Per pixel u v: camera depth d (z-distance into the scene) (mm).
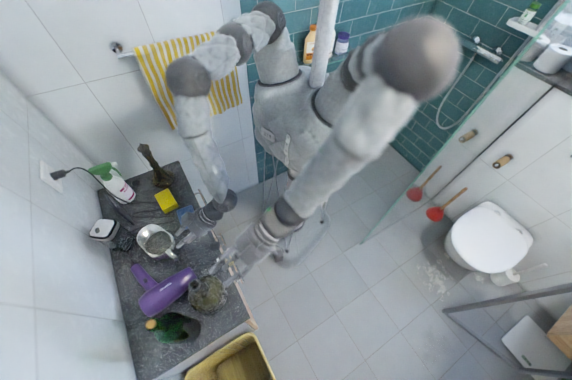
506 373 1470
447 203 1884
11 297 474
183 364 897
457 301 1686
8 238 529
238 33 617
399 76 279
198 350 779
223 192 690
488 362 1497
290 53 786
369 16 1420
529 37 1236
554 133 1263
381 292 1695
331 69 1579
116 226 843
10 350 427
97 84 966
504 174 1546
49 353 497
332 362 1459
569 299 1520
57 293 591
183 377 1063
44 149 832
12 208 578
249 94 1388
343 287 1702
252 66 1264
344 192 2149
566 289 941
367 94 312
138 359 757
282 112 809
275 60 780
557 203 1373
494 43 1446
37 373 454
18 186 631
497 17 1387
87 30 834
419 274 1777
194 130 568
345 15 1329
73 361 545
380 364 1465
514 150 1446
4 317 443
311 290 1681
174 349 776
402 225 1994
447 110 1849
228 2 992
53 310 556
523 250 1433
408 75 272
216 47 576
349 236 1918
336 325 1569
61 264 652
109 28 860
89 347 611
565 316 1325
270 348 1484
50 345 508
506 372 1473
